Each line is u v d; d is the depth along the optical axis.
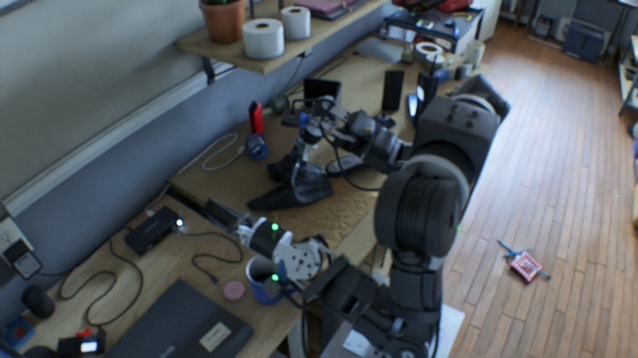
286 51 0.856
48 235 0.811
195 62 1.015
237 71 1.173
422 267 0.481
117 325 0.795
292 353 1.108
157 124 0.988
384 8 1.884
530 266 1.750
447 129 0.528
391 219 0.466
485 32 3.651
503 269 1.767
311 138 0.898
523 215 2.018
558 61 3.487
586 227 1.937
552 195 2.126
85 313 0.811
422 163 0.513
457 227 0.503
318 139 0.906
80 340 0.737
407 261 0.499
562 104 2.880
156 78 0.926
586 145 2.484
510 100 2.895
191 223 1.020
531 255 1.820
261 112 1.218
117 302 0.838
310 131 0.880
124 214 1.003
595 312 1.553
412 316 0.519
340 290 0.581
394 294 0.530
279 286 0.579
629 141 2.532
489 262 1.801
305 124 0.879
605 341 1.440
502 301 1.640
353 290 0.575
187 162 1.144
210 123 1.164
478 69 1.582
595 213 2.010
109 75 0.808
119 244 0.963
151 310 0.798
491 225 1.972
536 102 2.886
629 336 1.440
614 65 3.533
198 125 1.123
